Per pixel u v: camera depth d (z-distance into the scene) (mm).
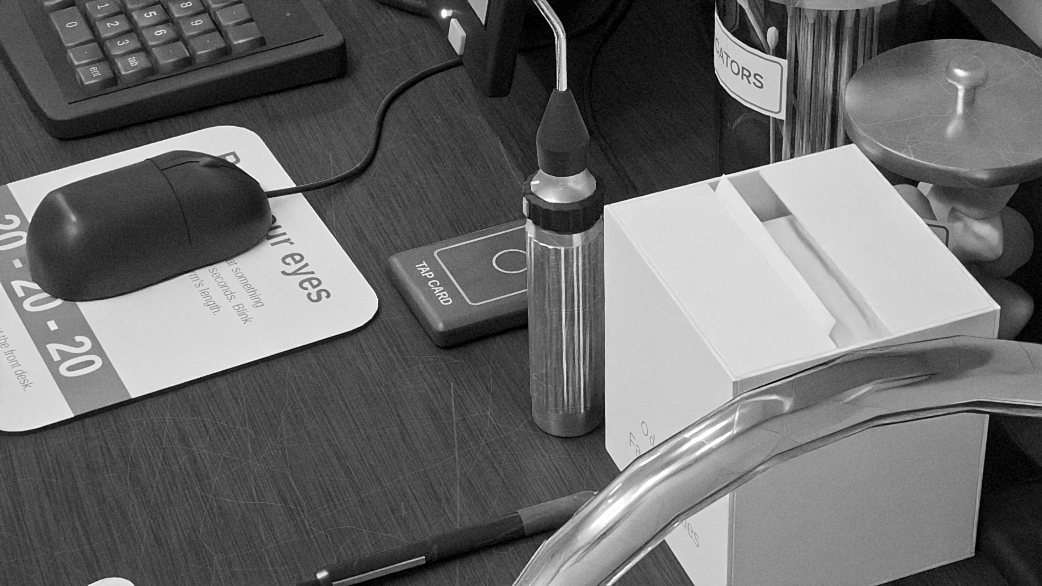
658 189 1241
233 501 1074
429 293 1159
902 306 966
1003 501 1039
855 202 1018
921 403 604
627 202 1023
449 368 1139
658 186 1243
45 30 1339
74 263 1167
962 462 1004
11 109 1310
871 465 986
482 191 1243
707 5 1325
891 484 996
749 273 984
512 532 1046
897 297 970
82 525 1065
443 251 1183
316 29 1322
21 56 1322
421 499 1073
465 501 1071
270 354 1145
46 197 1184
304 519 1065
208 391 1131
